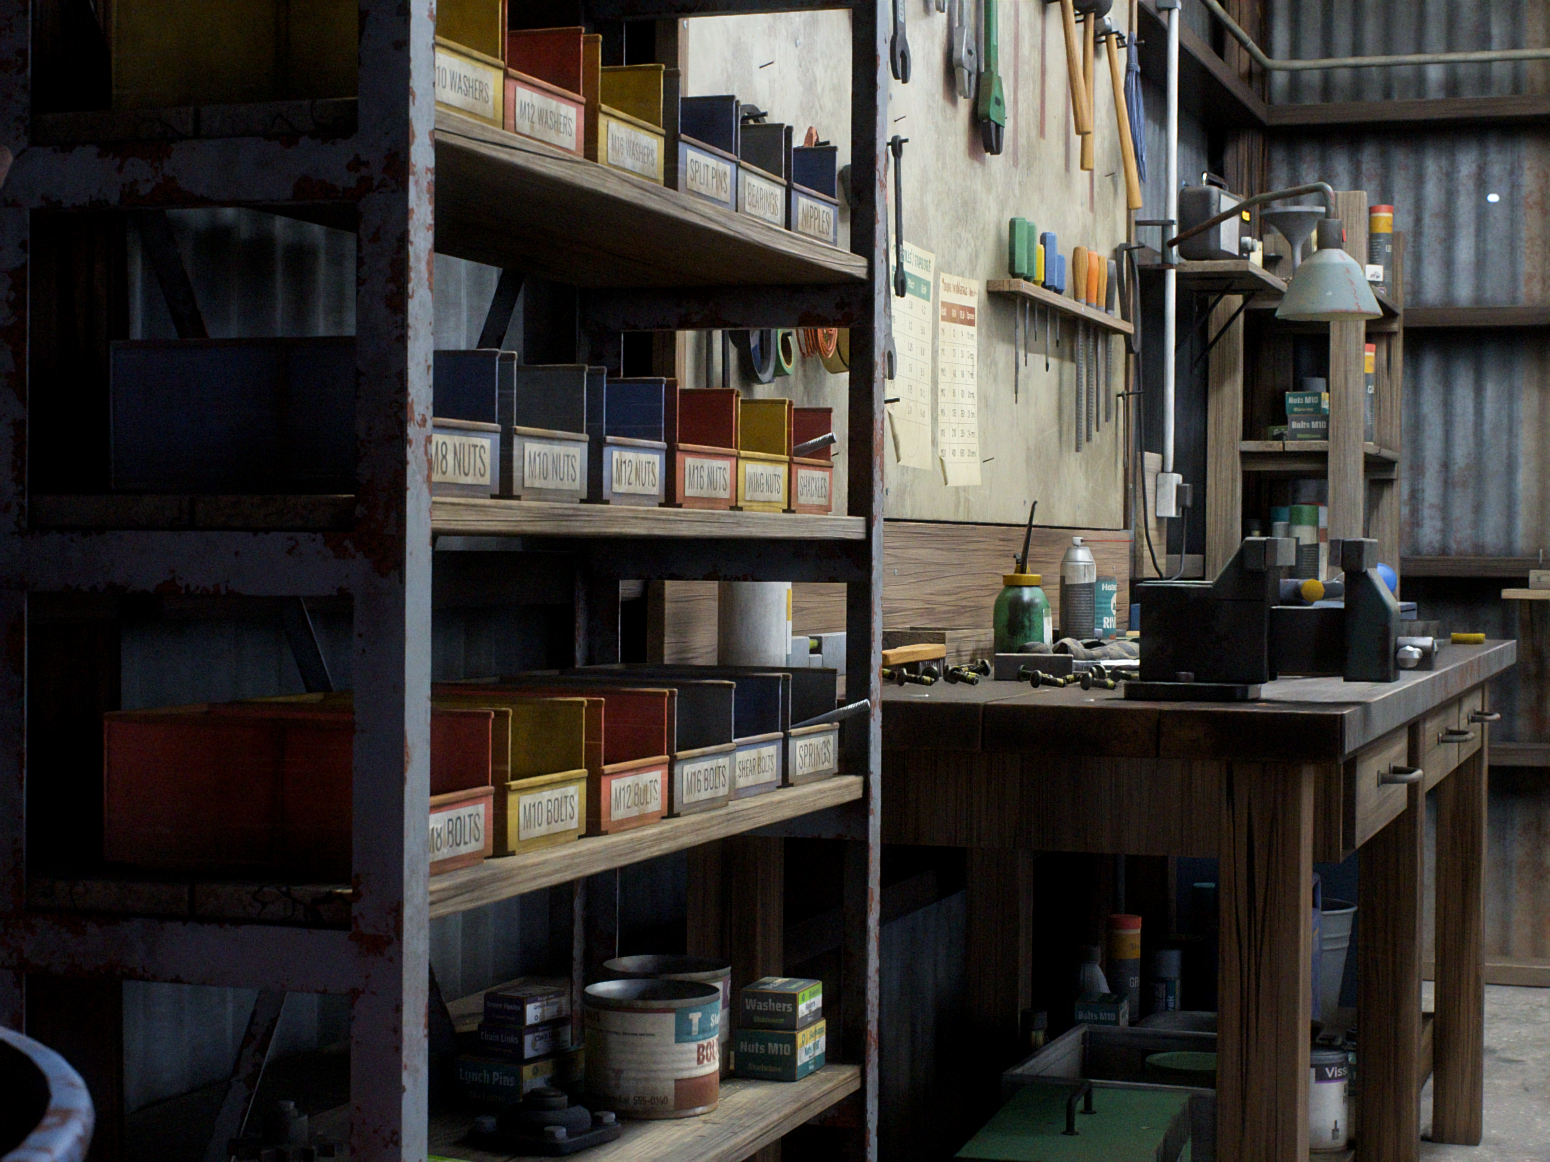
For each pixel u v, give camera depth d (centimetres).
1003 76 415.8
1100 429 484.7
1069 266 459.8
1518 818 671.0
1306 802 267.1
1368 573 273.1
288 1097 226.5
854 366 259.4
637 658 326.7
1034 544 437.1
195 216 231.3
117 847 177.5
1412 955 371.9
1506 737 672.5
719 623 285.4
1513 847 671.4
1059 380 453.9
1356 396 585.2
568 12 281.4
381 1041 165.3
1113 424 495.1
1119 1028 378.0
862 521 254.8
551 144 191.6
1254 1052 266.1
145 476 177.0
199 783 175.6
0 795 173.8
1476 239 674.0
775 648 283.5
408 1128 165.7
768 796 233.3
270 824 174.1
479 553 246.8
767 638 283.0
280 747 173.6
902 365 365.4
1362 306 456.4
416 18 164.8
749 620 282.8
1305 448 588.9
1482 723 478.4
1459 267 673.8
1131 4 503.2
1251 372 679.2
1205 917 493.2
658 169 210.6
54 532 172.3
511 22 289.8
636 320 264.2
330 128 166.7
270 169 167.1
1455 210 674.1
